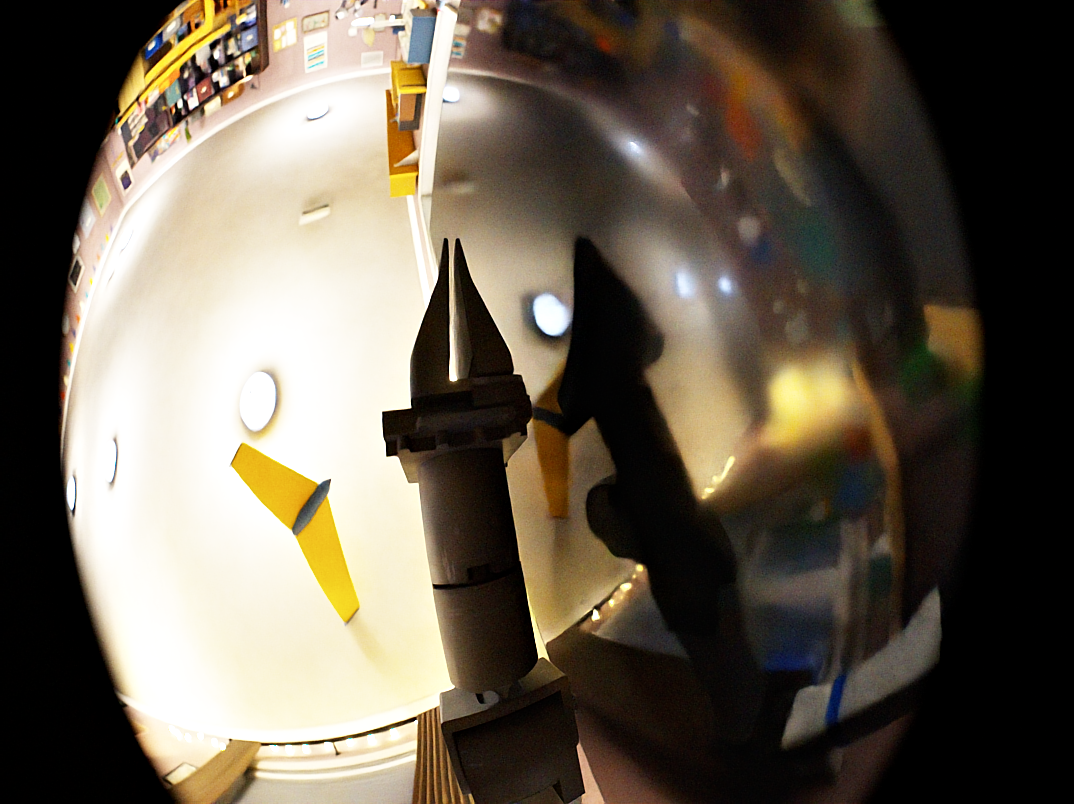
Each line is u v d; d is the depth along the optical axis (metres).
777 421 0.063
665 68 0.064
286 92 2.180
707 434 0.090
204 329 1.082
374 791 0.477
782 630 0.057
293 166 1.842
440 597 0.125
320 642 0.971
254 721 0.526
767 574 0.066
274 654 0.801
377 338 1.670
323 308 1.579
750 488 0.074
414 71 1.267
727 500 0.084
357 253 1.810
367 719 0.904
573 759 0.099
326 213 1.811
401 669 1.104
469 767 0.087
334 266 1.704
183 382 0.896
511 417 0.138
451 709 0.110
